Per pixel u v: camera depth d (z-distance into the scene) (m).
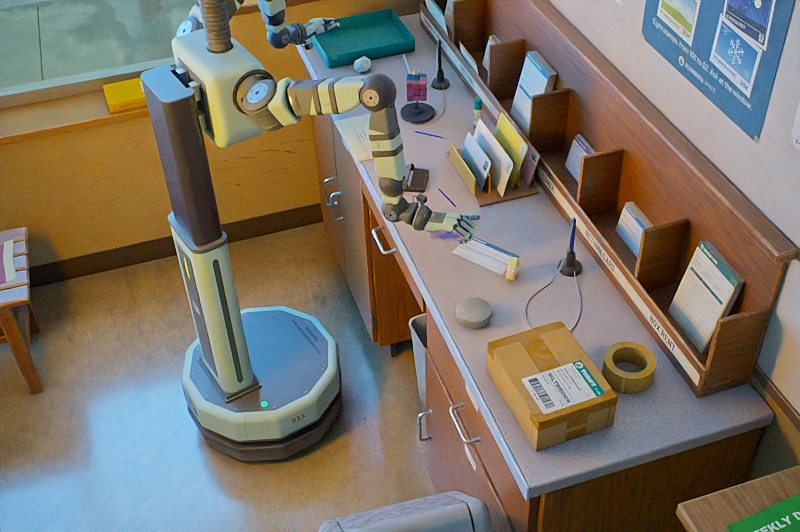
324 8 3.454
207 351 2.963
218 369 2.936
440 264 2.355
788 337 1.867
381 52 3.132
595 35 2.359
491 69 2.783
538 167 2.563
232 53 2.388
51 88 3.505
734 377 1.997
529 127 2.582
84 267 3.818
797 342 1.842
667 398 2.006
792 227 1.775
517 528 2.076
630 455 1.898
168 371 3.431
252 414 2.946
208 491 3.031
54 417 3.285
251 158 3.753
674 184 2.131
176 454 3.147
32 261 3.729
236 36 3.414
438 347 2.402
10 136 3.352
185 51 2.413
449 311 2.228
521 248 2.391
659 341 2.112
